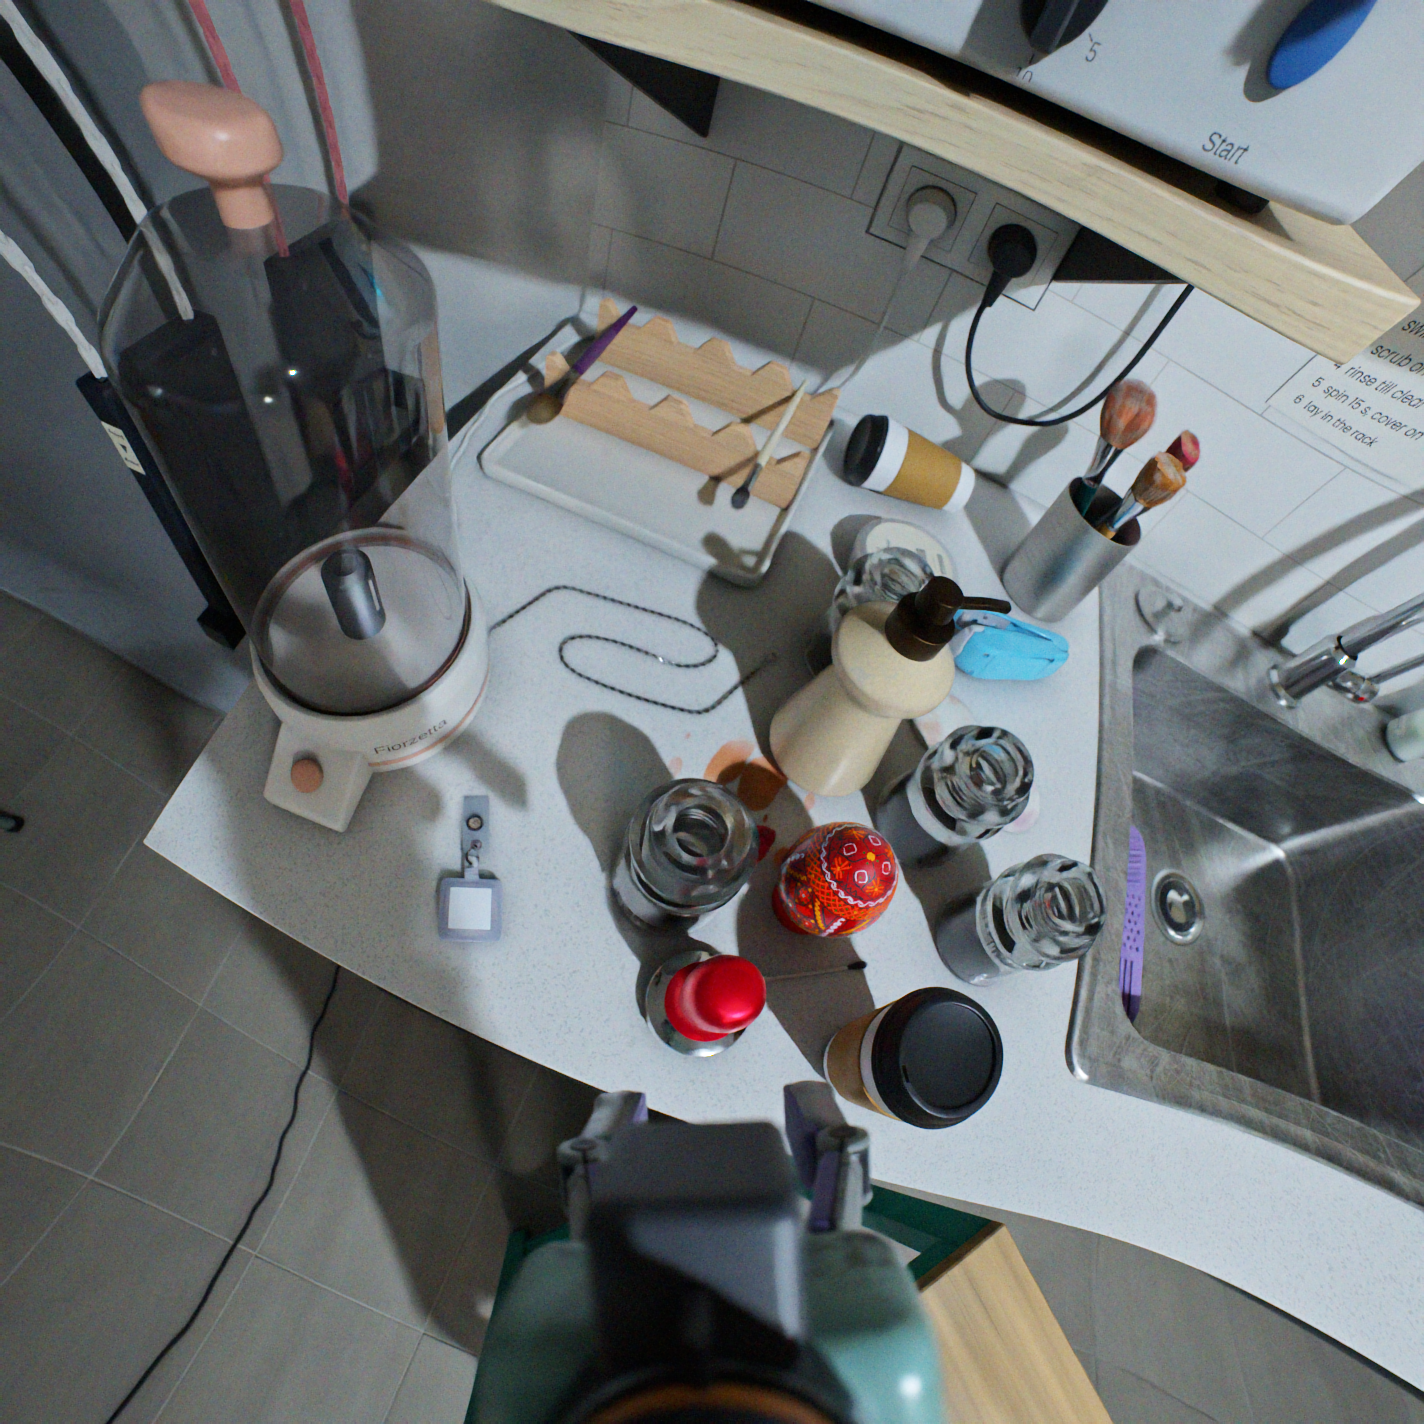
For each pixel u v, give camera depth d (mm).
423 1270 890
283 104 537
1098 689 540
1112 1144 360
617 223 556
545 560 486
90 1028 938
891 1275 70
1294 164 193
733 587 508
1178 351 464
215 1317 809
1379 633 503
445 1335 851
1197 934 639
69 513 917
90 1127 877
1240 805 696
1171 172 228
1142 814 701
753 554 521
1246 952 641
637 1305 56
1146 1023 580
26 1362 772
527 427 541
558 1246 81
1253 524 551
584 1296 69
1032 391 553
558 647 455
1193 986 609
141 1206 847
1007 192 422
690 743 441
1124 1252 1084
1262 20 176
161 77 558
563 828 398
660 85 348
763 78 222
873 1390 57
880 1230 505
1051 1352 344
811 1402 53
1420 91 179
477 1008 341
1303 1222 356
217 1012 1006
